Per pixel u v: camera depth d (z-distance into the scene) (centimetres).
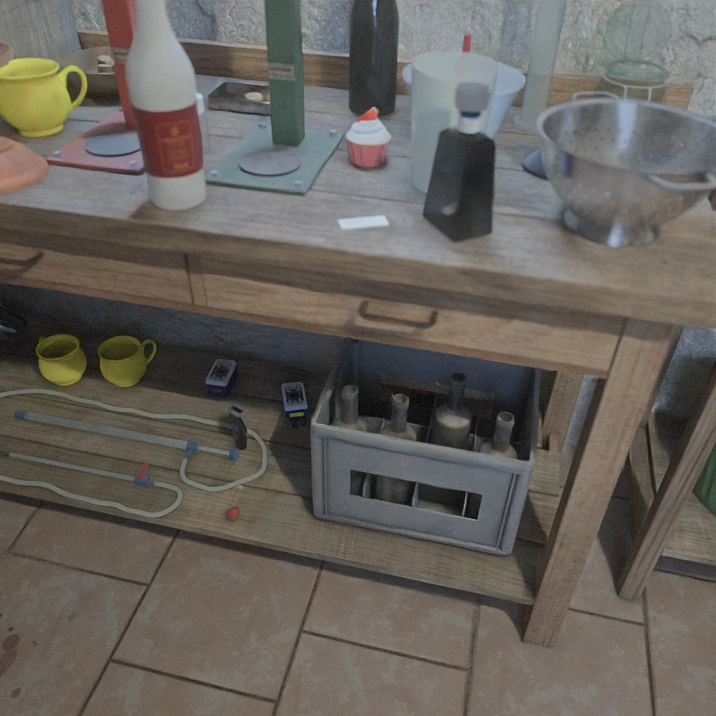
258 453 155.3
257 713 125.3
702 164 89.0
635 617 141.7
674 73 121.3
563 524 113.2
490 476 122.7
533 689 129.7
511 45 124.4
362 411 159.8
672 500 124.8
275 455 155.0
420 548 136.7
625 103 93.6
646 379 92.2
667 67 120.9
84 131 113.4
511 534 130.0
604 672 132.5
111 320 189.1
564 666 133.3
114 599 142.2
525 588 130.3
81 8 138.0
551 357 93.5
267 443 157.8
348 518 139.0
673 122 92.0
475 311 91.8
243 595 143.6
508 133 116.7
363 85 117.7
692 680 131.7
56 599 142.0
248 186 97.8
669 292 80.0
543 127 88.5
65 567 148.5
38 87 106.4
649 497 145.4
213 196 96.3
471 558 135.2
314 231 89.2
